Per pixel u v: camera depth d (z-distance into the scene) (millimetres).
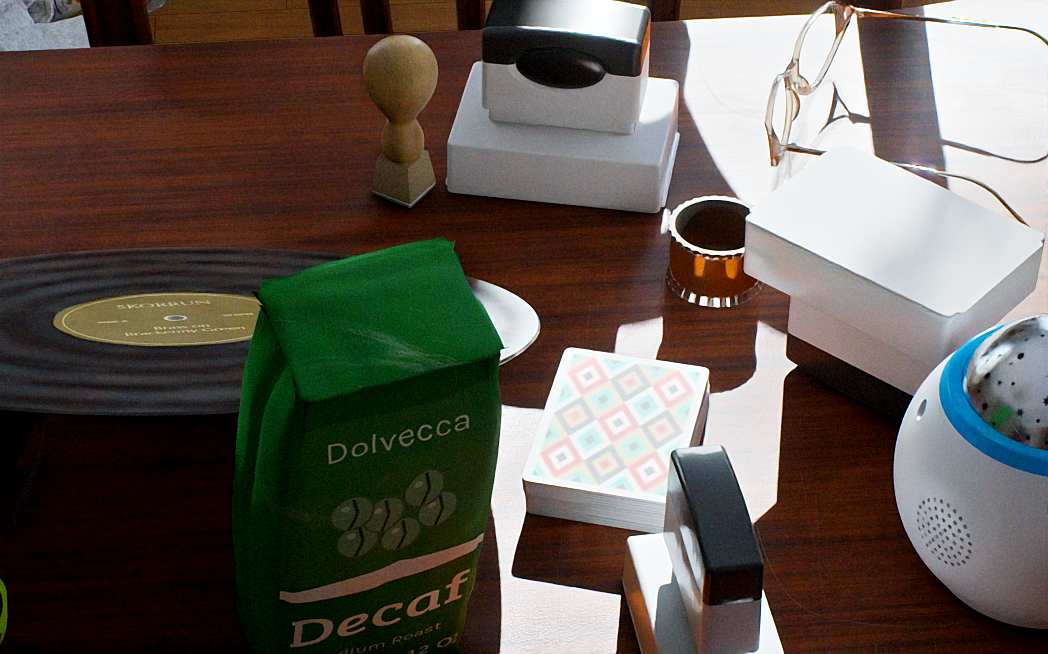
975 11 1403
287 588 933
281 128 1315
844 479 1111
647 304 1204
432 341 863
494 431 902
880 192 1129
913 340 1081
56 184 1277
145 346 1040
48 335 1056
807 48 1374
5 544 1079
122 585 1060
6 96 1337
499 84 1250
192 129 1314
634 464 1090
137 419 1140
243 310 1103
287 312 868
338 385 851
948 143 1306
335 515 899
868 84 1348
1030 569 994
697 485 984
